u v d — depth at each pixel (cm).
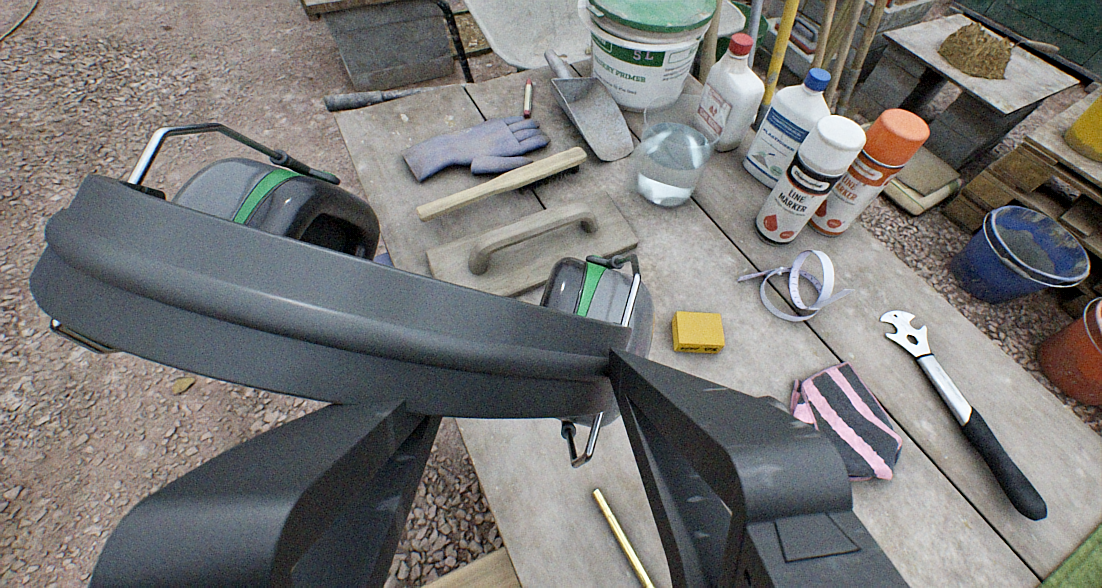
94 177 10.8
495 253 58.6
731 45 68.0
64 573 91.8
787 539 6.4
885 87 211.9
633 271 17.4
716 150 79.0
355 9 166.6
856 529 6.6
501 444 46.3
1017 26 285.3
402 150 68.7
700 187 72.8
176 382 114.7
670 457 10.8
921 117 232.2
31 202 142.7
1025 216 158.6
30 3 205.7
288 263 8.8
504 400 10.9
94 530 96.1
